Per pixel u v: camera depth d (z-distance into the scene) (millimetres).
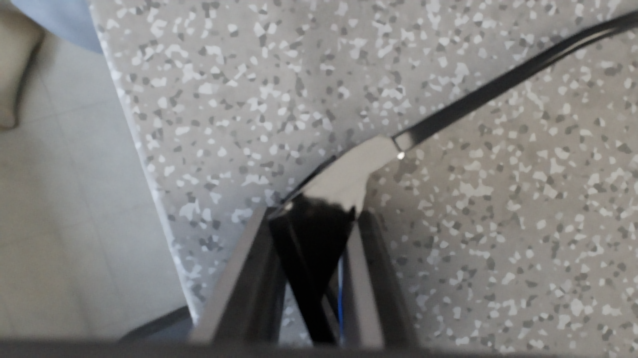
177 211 111
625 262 117
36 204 1043
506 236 115
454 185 113
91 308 1071
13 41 932
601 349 119
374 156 75
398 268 115
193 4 106
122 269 1065
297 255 76
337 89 110
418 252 114
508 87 78
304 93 109
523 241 115
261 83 109
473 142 112
